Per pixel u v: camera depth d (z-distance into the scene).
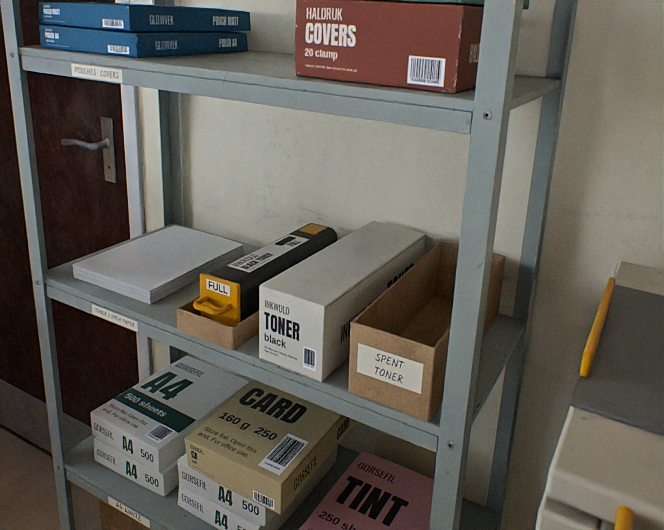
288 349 0.934
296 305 0.905
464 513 1.260
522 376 1.193
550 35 1.023
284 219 1.396
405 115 0.746
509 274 1.157
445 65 0.737
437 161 1.176
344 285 0.947
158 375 1.466
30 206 1.170
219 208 1.487
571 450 0.502
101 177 1.681
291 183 1.362
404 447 1.377
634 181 1.011
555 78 1.017
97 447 1.335
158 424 1.296
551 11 1.013
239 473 1.104
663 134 0.974
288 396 1.295
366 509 1.176
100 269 1.192
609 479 0.473
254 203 1.429
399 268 1.105
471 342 0.768
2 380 2.215
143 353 1.746
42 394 2.101
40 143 1.780
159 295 1.142
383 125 1.216
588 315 1.101
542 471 1.220
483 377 0.951
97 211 1.724
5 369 2.186
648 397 0.571
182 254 1.280
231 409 1.246
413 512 1.175
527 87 0.858
